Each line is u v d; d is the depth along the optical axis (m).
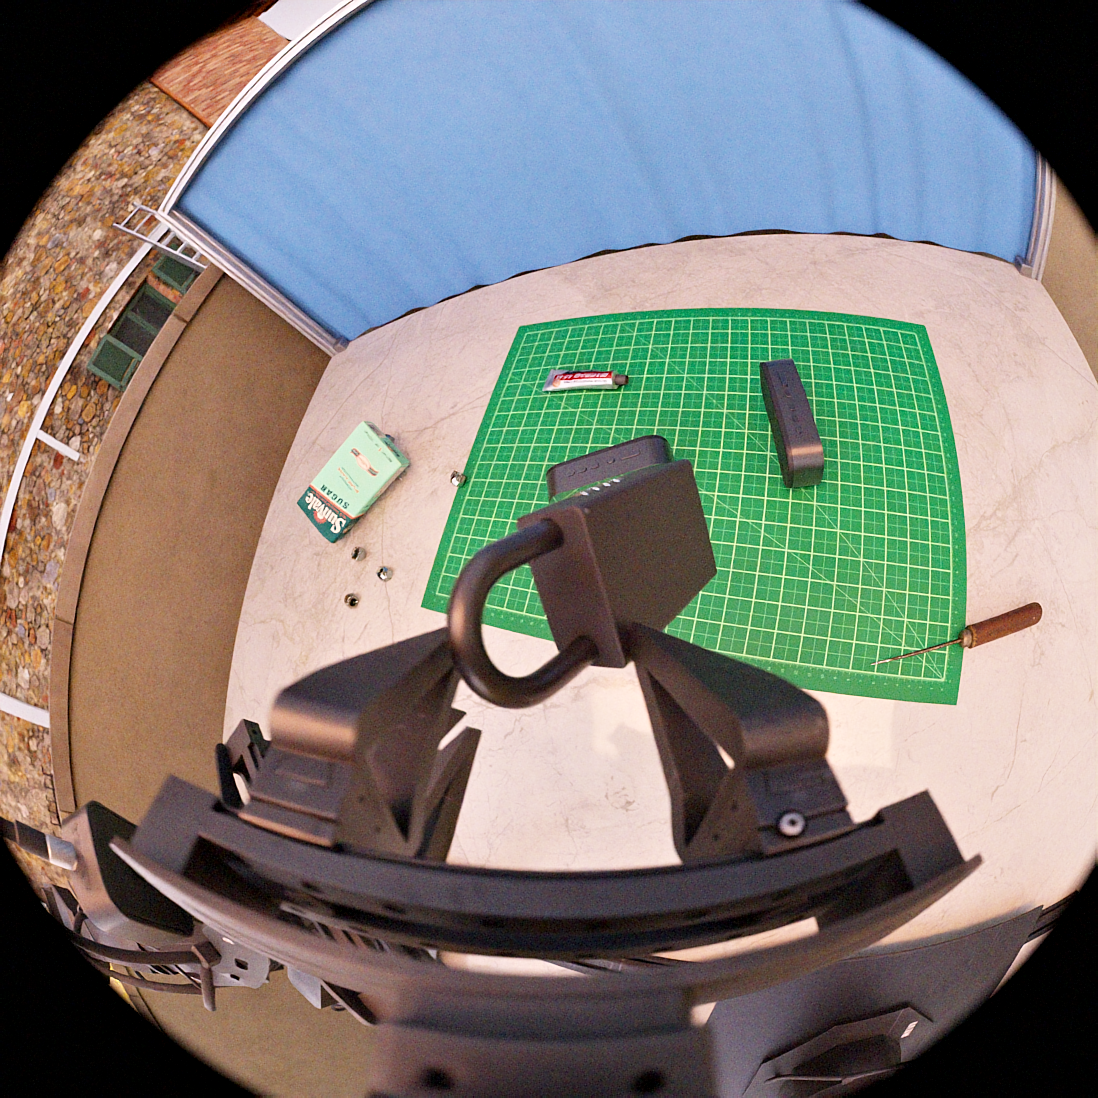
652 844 0.337
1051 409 0.248
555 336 0.596
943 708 0.262
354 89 0.307
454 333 0.716
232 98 2.146
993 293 0.310
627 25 0.217
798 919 0.058
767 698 0.076
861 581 0.334
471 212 0.576
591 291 0.607
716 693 0.081
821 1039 0.132
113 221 1.733
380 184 0.509
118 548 0.637
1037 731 0.191
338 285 0.739
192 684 0.811
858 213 0.403
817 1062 0.106
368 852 0.054
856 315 0.407
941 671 0.272
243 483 0.971
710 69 0.265
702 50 0.237
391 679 0.085
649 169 0.456
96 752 0.498
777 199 0.449
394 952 0.120
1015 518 0.265
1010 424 0.283
